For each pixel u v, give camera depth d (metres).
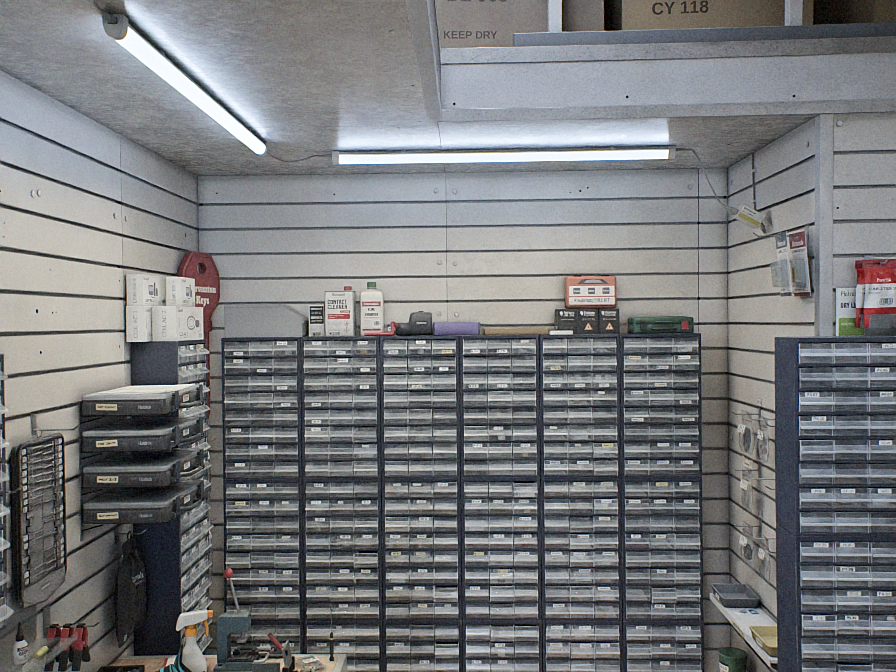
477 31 2.669
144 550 2.738
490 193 3.392
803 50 2.480
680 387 3.255
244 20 1.672
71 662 2.325
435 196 3.398
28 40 1.791
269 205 3.417
